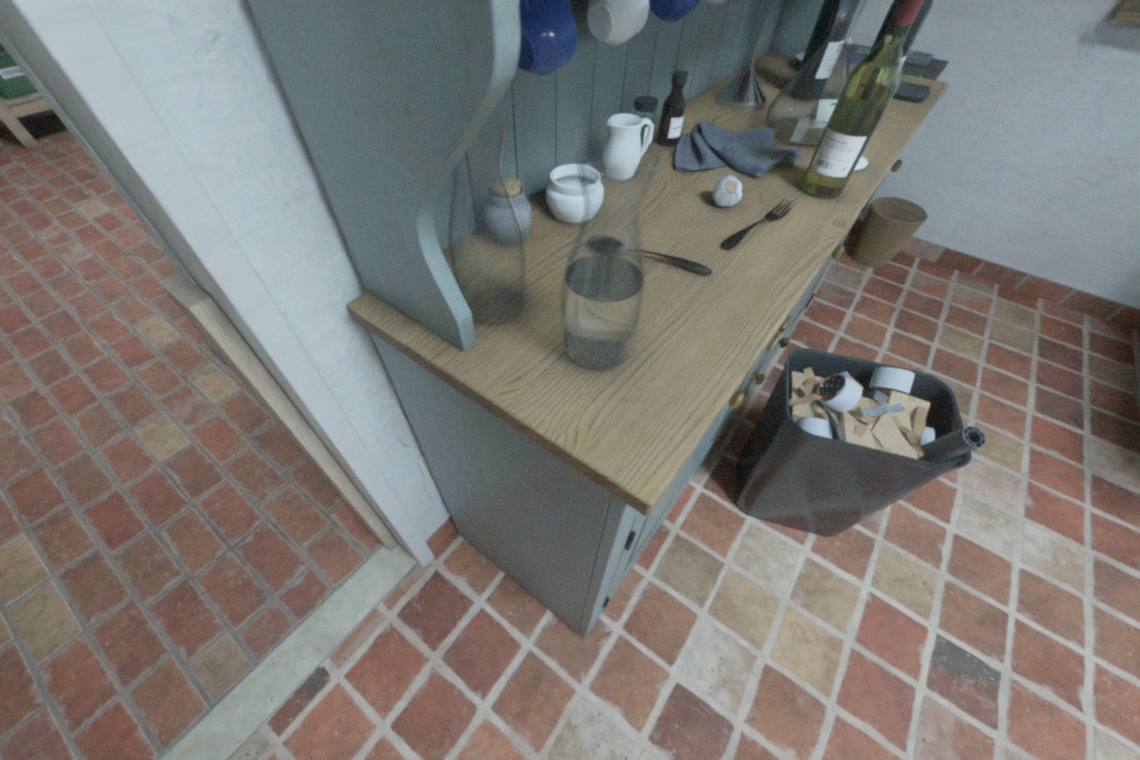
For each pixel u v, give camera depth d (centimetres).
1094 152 172.4
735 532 138.2
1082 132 171.2
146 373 176.0
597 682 113.6
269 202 51.8
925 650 118.8
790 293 65.6
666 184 85.5
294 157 51.6
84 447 155.0
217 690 111.9
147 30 37.9
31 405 166.0
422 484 109.9
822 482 114.6
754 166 86.7
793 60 132.4
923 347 188.6
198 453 153.9
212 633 119.7
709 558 133.2
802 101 112.4
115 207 251.7
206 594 125.8
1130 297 191.2
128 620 121.5
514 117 69.5
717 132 95.5
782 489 122.7
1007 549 135.6
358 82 37.5
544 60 57.1
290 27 38.4
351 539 136.0
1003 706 111.3
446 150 36.1
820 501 121.7
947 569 131.8
